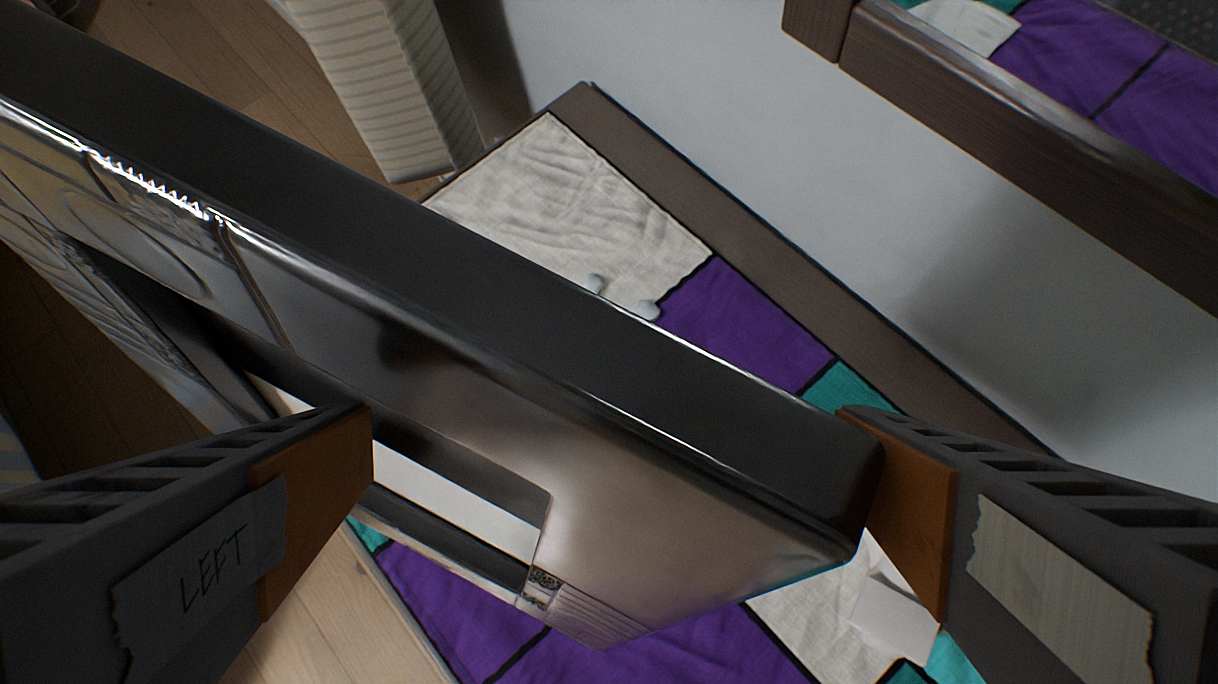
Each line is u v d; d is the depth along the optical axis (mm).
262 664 1356
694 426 84
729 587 112
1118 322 458
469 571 250
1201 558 52
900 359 635
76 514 59
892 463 88
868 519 96
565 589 188
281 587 79
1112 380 495
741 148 667
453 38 1088
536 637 564
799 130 583
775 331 656
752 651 547
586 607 196
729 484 82
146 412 1602
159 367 196
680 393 86
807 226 667
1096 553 54
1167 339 438
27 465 1233
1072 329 493
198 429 1573
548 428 90
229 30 2104
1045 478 69
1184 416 467
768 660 543
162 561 58
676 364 87
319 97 1959
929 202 520
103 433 1590
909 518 83
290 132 1915
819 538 81
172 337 165
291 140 93
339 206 90
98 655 51
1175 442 488
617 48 724
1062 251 456
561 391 84
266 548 74
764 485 82
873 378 630
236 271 97
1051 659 59
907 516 84
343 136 1893
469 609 577
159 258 108
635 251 705
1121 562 51
